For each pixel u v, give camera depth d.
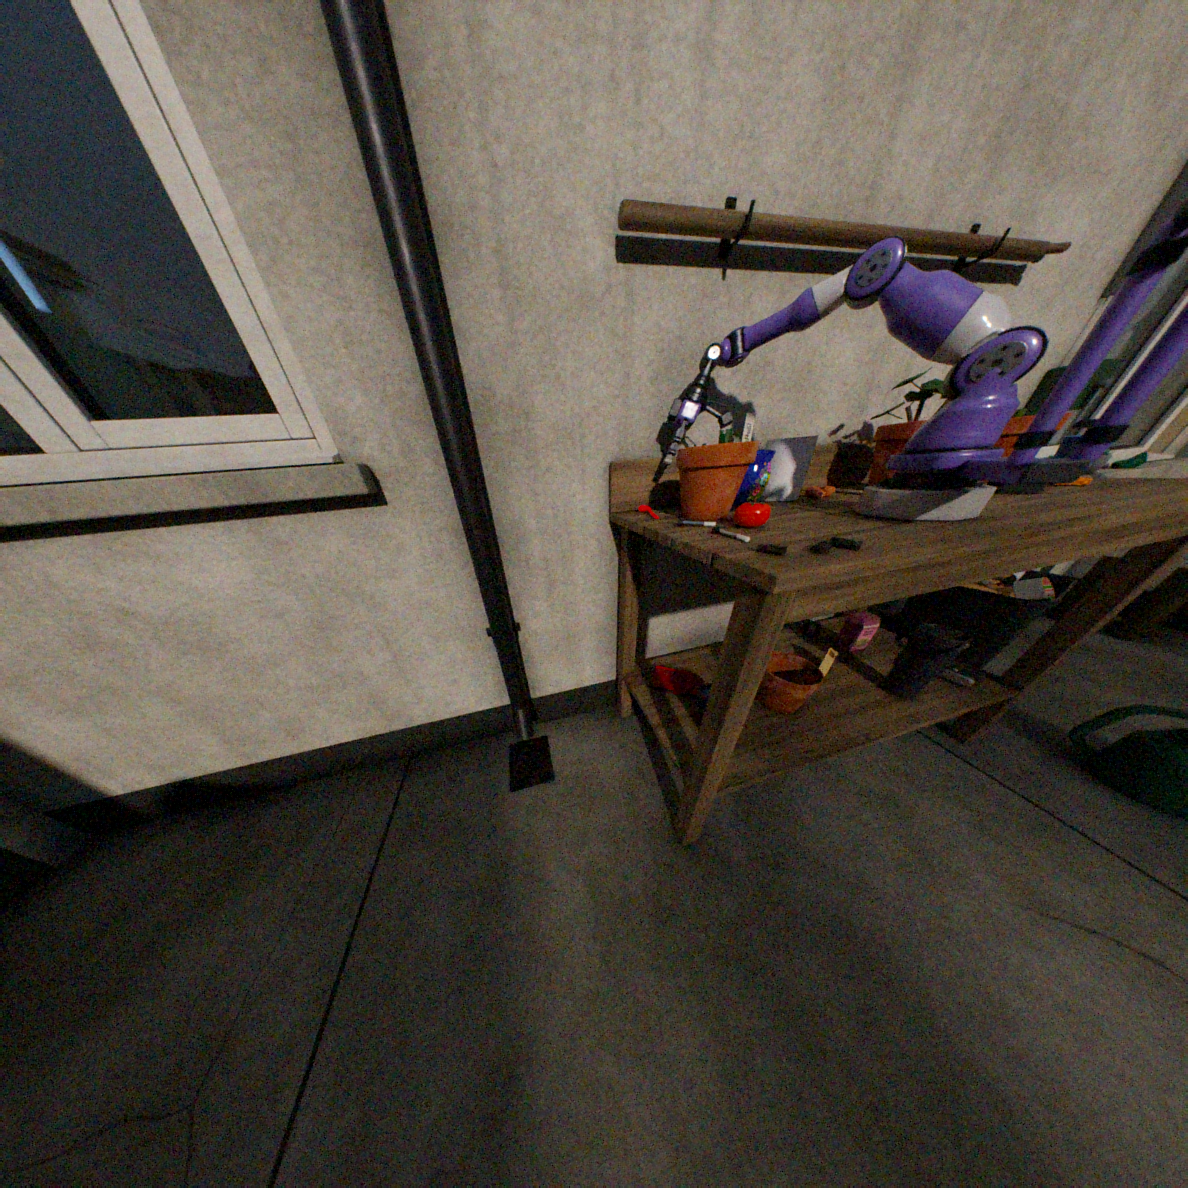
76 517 0.485
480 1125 0.441
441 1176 0.411
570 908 0.651
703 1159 0.408
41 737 0.697
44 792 0.769
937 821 0.746
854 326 0.687
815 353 0.696
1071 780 0.808
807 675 0.788
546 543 0.768
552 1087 0.464
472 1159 0.420
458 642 0.854
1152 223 0.731
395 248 0.411
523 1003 0.539
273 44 0.356
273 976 0.593
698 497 0.546
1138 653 1.228
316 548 0.641
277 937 0.644
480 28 0.385
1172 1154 0.389
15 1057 0.528
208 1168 0.428
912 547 0.337
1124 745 0.772
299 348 0.487
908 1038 0.479
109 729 0.728
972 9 0.483
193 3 0.334
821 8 0.445
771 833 0.750
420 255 0.423
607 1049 0.491
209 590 0.631
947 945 0.563
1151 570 0.605
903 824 0.746
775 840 0.735
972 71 0.520
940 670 0.728
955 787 0.815
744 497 0.669
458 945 0.612
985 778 0.830
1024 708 1.028
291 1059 0.505
